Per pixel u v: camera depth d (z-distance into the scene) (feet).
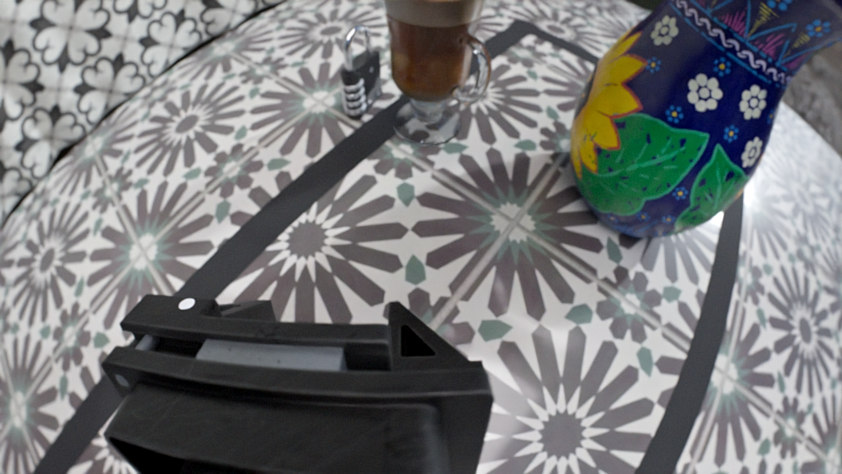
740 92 0.433
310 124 1.070
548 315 0.788
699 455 0.594
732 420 0.630
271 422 0.200
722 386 0.681
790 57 0.339
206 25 1.354
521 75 1.257
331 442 0.192
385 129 1.064
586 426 0.654
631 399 0.681
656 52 0.526
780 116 1.422
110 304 0.722
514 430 0.654
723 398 0.664
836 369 0.659
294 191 0.934
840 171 1.257
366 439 0.197
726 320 0.777
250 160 0.989
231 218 0.882
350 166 0.984
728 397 0.664
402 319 0.425
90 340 0.660
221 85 1.191
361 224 0.890
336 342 0.267
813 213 1.030
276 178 0.956
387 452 0.189
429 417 0.218
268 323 0.280
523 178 0.990
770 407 0.632
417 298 0.799
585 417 0.665
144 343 0.252
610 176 0.712
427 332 0.402
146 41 1.110
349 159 0.997
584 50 1.417
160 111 1.121
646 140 0.592
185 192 0.921
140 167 0.970
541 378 0.712
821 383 0.643
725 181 0.543
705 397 0.670
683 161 0.556
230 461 0.167
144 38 1.092
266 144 1.023
